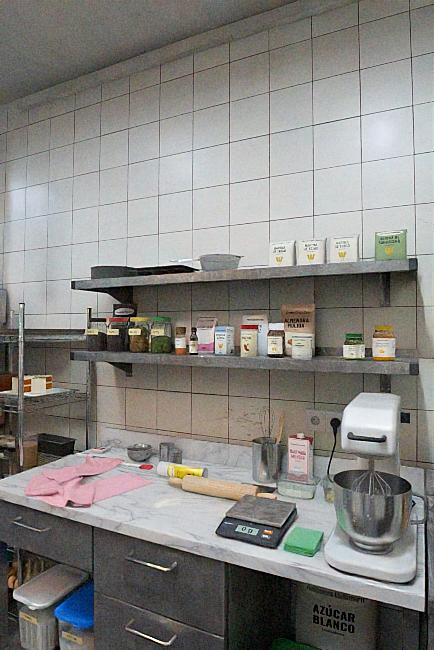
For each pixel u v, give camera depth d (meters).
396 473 1.246
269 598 1.535
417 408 1.600
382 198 1.676
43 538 1.511
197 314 1.931
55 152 2.492
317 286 1.783
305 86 1.826
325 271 1.472
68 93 2.430
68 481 1.602
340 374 1.732
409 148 1.635
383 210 1.673
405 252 1.493
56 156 2.487
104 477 1.756
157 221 2.152
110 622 1.368
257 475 1.710
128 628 1.285
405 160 1.640
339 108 1.759
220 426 1.966
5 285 2.657
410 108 1.636
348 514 1.066
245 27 1.916
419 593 0.965
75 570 1.837
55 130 2.498
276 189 1.874
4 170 2.694
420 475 1.572
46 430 2.465
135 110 2.235
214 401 1.983
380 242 1.527
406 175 1.637
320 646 1.515
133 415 2.188
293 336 1.562
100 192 2.327
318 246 1.637
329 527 1.308
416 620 0.986
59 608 1.578
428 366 1.588
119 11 1.920
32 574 2.143
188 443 2.019
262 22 1.879
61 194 2.459
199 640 1.221
